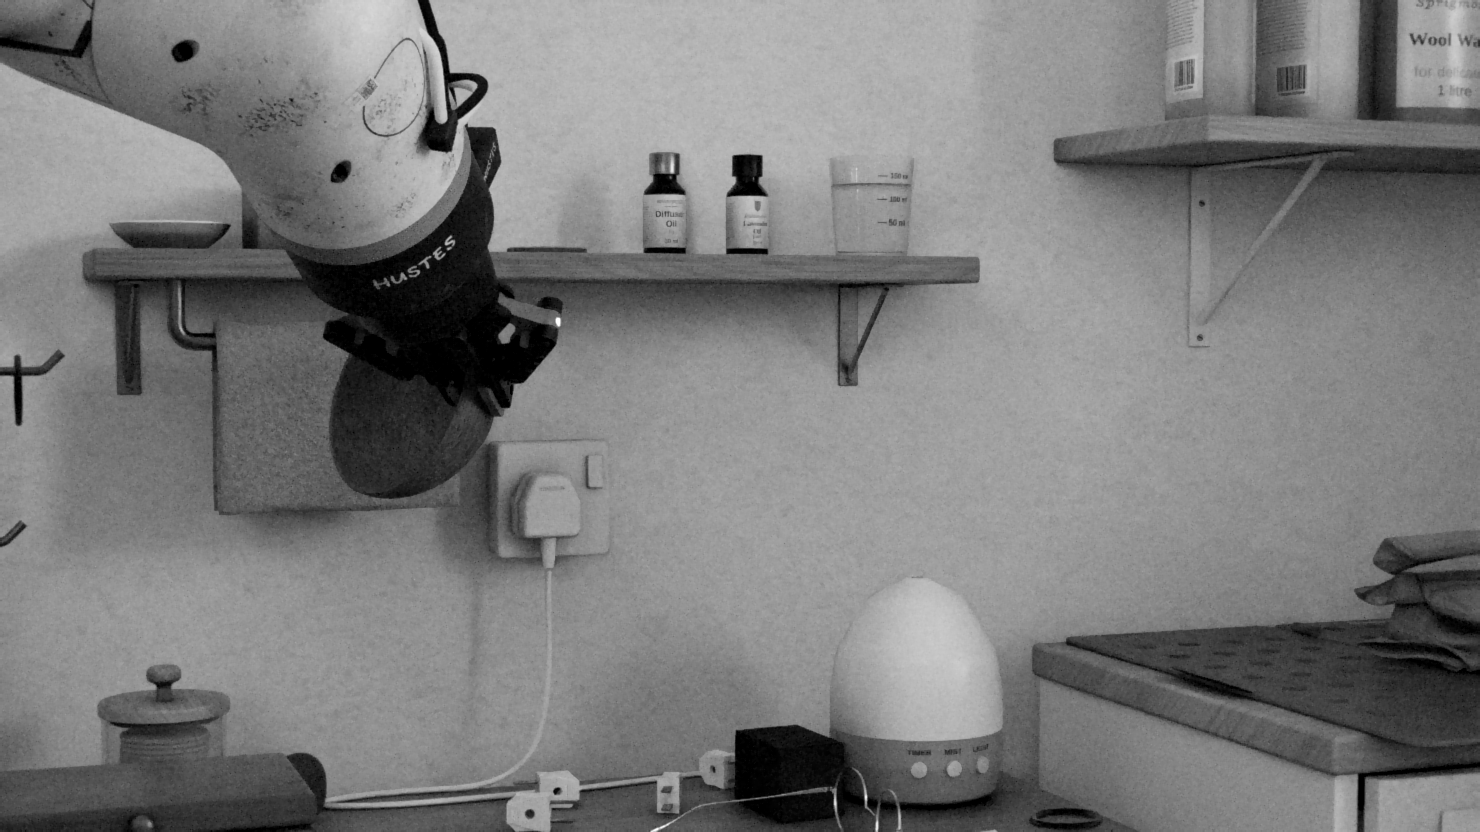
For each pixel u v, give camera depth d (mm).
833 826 1462
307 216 947
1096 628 1798
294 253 997
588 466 1599
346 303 1020
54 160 1497
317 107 883
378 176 932
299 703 1574
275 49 872
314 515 1571
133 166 1516
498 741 1626
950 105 1729
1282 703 1464
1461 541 1588
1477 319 1915
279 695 1569
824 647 1714
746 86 1669
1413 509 1901
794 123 1684
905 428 1729
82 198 1505
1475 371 1917
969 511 1752
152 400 1528
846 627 1720
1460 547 1589
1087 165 1774
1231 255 1825
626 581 1655
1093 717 1672
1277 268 1841
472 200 1008
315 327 1470
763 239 1606
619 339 1644
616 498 1649
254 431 1452
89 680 1522
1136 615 1810
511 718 1629
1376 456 1885
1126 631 1808
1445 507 1913
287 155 904
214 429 1477
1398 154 1663
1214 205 1817
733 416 1678
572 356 1632
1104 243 1783
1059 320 1772
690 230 1659
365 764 1593
